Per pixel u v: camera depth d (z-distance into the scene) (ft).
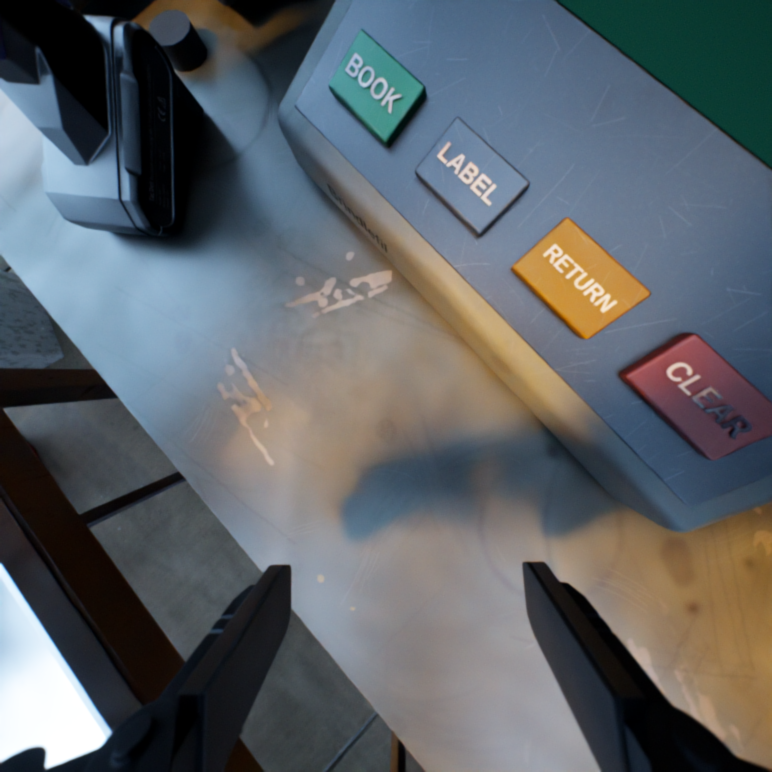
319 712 2.908
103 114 0.342
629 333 0.253
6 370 0.724
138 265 0.440
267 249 0.433
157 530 3.228
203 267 0.434
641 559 0.352
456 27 0.264
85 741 0.435
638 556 0.353
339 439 0.389
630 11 0.219
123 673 0.498
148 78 0.366
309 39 0.481
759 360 0.225
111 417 3.432
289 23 0.487
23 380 0.737
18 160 0.477
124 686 0.483
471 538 0.365
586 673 0.177
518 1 0.244
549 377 0.284
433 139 0.286
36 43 0.279
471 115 0.271
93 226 0.403
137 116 0.358
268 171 0.451
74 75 0.310
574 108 0.242
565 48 0.238
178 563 3.169
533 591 0.252
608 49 0.228
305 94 0.328
